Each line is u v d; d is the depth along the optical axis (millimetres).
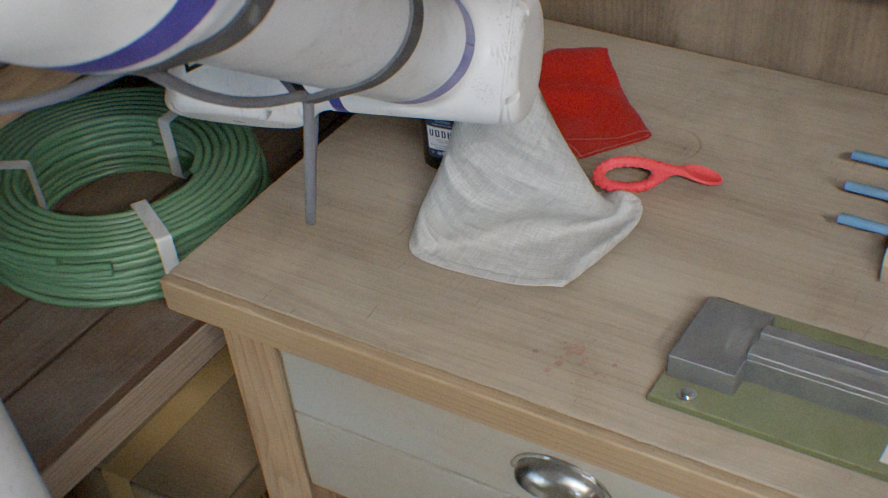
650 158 1469
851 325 1248
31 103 565
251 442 1910
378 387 1334
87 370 1515
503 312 1291
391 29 687
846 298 1277
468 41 842
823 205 1387
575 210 1321
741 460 1131
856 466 1108
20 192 1626
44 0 374
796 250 1335
